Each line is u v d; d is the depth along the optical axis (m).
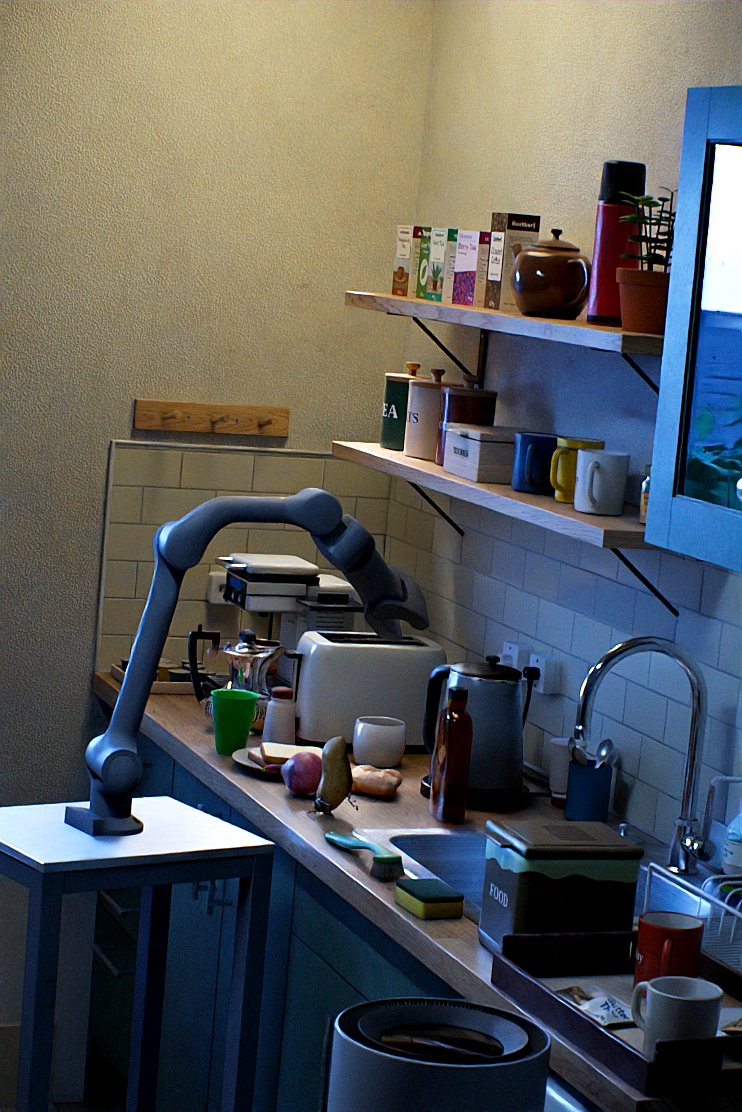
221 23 4.917
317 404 5.101
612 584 4.184
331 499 3.889
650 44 4.139
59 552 4.963
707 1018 2.816
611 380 4.237
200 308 4.988
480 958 3.234
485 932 3.278
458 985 3.211
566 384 4.406
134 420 4.962
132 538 5.000
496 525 4.649
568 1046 2.900
